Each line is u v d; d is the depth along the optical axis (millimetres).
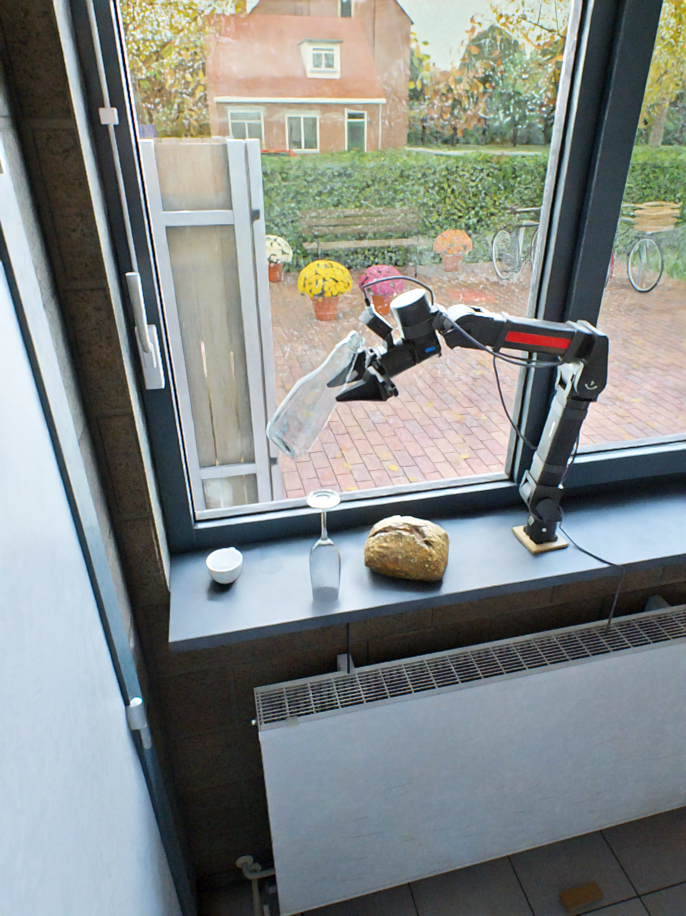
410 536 1133
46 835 512
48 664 568
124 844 781
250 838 1564
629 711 1369
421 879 1653
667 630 1320
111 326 872
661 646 1279
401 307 971
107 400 923
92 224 805
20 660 500
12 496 526
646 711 1387
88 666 708
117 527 1035
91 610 752
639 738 1438
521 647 1277
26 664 512
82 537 734
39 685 538
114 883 711
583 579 1189
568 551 1229
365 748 1199
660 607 1440
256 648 1245
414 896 1616
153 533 1056
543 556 1215
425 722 1205
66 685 616
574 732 1356
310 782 1209
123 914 735
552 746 1362
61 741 580
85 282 838
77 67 797
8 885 428
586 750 1406
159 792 1040
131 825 834
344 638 1294
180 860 1186
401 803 1326
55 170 764
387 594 1116
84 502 748
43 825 508
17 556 521
